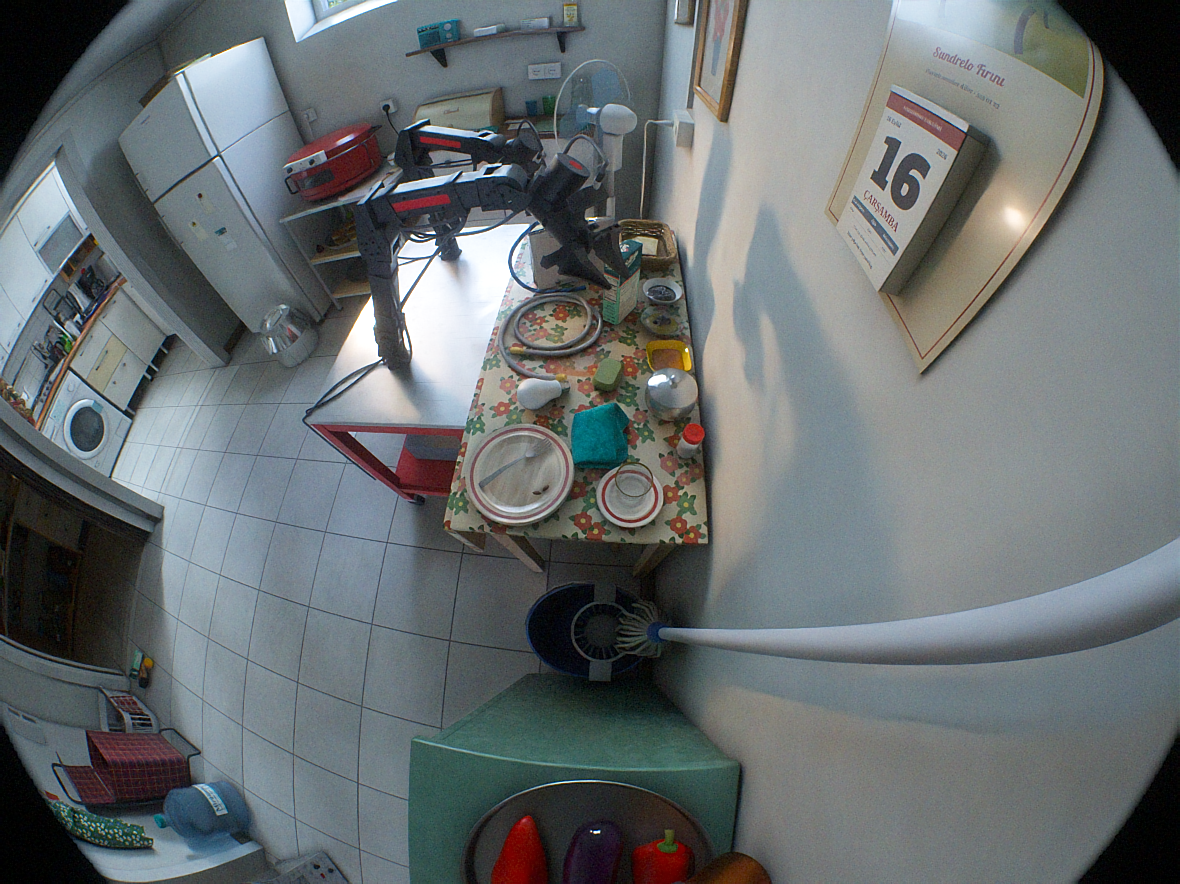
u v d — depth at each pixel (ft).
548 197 1.579
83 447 3.703
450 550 4.295
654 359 2.453
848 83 0.535
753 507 1.424
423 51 3.058
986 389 0.390
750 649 0.865
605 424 2.137
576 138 1.393
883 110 0.454
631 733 1.588
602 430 2.124
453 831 0.922
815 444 0.974
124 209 2.306
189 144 2.157
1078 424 0.217
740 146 1.399
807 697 0.811
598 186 1.404
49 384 2.425
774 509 1.227
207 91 1.767
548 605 3.541
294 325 5.371
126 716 1.886
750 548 1.414
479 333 2.883
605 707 2.156
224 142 2.627
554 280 2.803
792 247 1.057
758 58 0.970
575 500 2.040
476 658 3.723
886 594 0.606
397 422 2.508
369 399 2.612
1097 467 0.185
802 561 0.991
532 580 4.145
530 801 1.002
